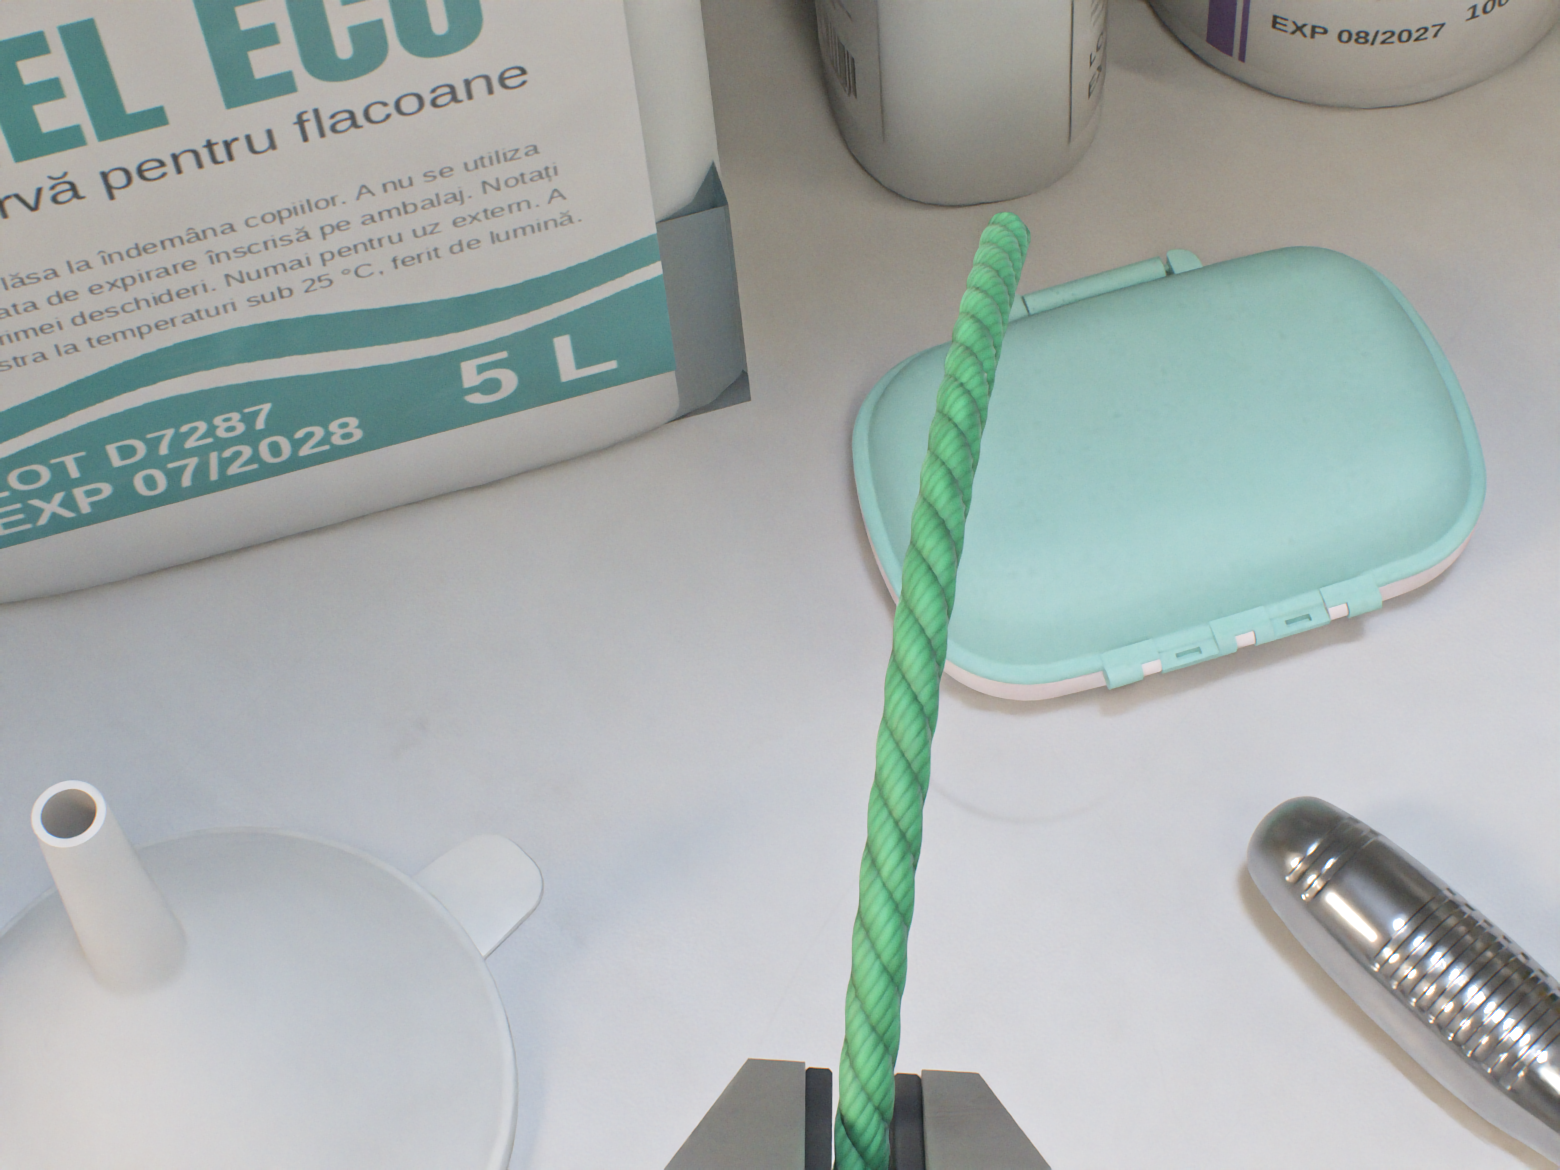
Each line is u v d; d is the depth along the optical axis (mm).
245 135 627
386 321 684
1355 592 702
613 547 739
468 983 677
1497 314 758
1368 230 770
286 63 614
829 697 719
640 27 641
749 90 798
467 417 718
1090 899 693
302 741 720
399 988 659
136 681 728
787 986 687
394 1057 650
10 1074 639
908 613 251
